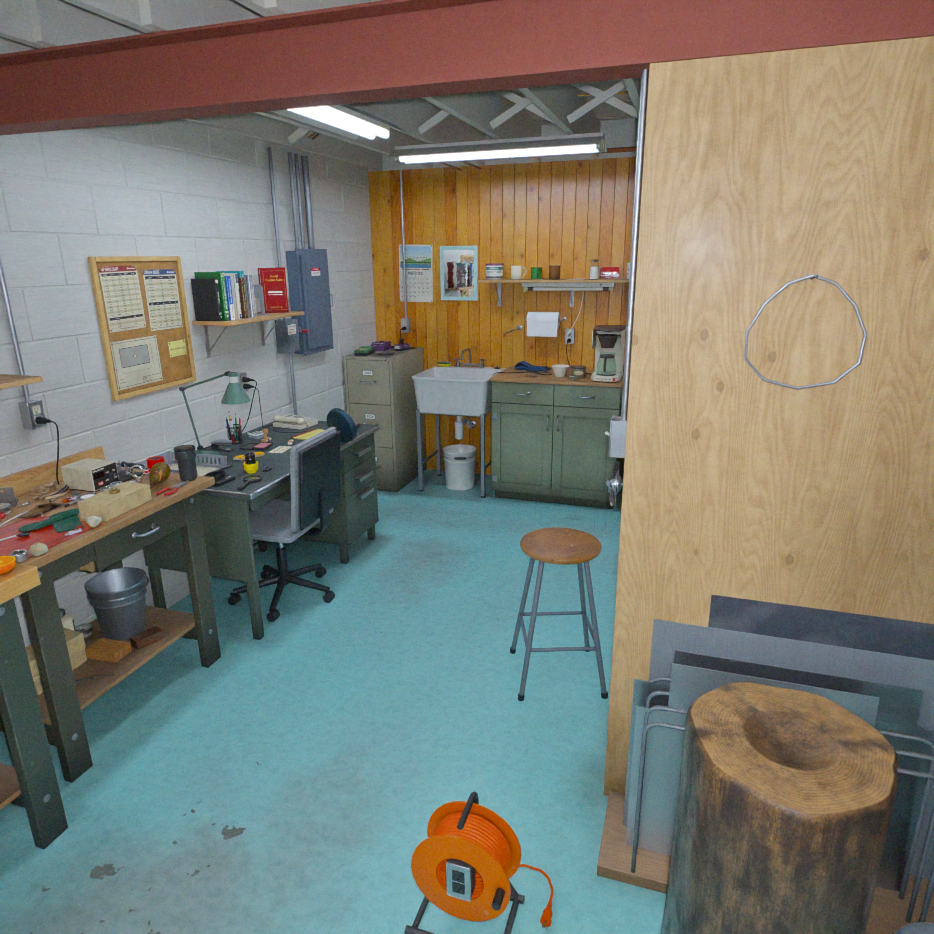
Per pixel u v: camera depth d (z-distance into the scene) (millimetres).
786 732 1377
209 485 2784
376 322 5456
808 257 1588
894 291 1553
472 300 5151
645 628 1997
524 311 5050
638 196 1713
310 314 4326
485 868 1683
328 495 3408
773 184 1568
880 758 1273
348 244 4931
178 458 2714
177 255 3317
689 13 1570
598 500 4758
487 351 5231
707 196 1618
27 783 1976
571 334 4937
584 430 4580
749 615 1875
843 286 1583
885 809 1171
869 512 1708
